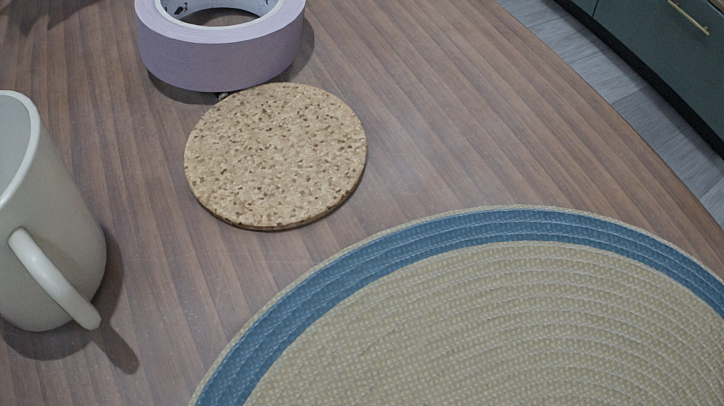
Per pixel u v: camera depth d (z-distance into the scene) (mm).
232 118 292
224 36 277
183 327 226
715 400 195
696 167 1267
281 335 220
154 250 249
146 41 284
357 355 213
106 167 279
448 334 219
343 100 310
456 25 358
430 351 217
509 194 274
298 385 207
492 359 214
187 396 207
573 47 1536
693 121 1347
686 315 224
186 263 246
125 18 364
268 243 254
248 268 245
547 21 1610
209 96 312
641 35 1338
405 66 330
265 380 207
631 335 219
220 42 273
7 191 156
